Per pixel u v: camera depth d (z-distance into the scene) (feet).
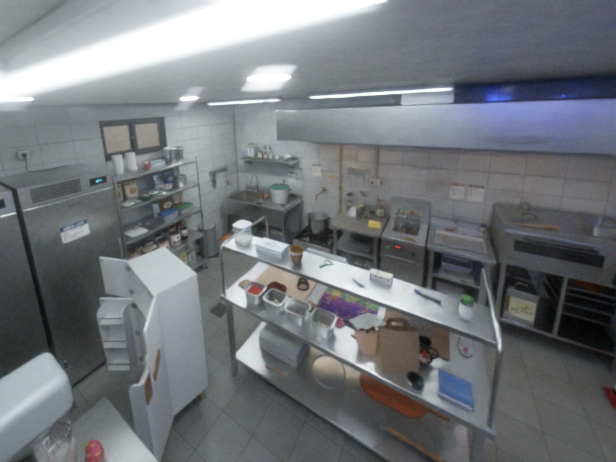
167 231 12.683
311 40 1.615
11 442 2.907
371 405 6.523
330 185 13.827
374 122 9.109
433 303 4.800
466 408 4.468
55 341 7.413
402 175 11.758
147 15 0.686
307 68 2.874
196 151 14.418
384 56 2.329
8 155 8.196
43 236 7.016
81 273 7.838
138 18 0.709
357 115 9.391
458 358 5.333
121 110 10.942
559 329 8.371
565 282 7.829
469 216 10.621
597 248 7.211
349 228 11.179
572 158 8.716
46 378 3.282
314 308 6.709
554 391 7.225
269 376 7.344
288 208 13.596
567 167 8.819
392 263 10.447
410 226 10.828
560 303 7.977
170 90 5.075
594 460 5.840
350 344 5.755
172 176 12.184
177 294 6.336
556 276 8.864
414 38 1.692
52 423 3.228
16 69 1.360
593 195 8.601
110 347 7.531
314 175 14.245
